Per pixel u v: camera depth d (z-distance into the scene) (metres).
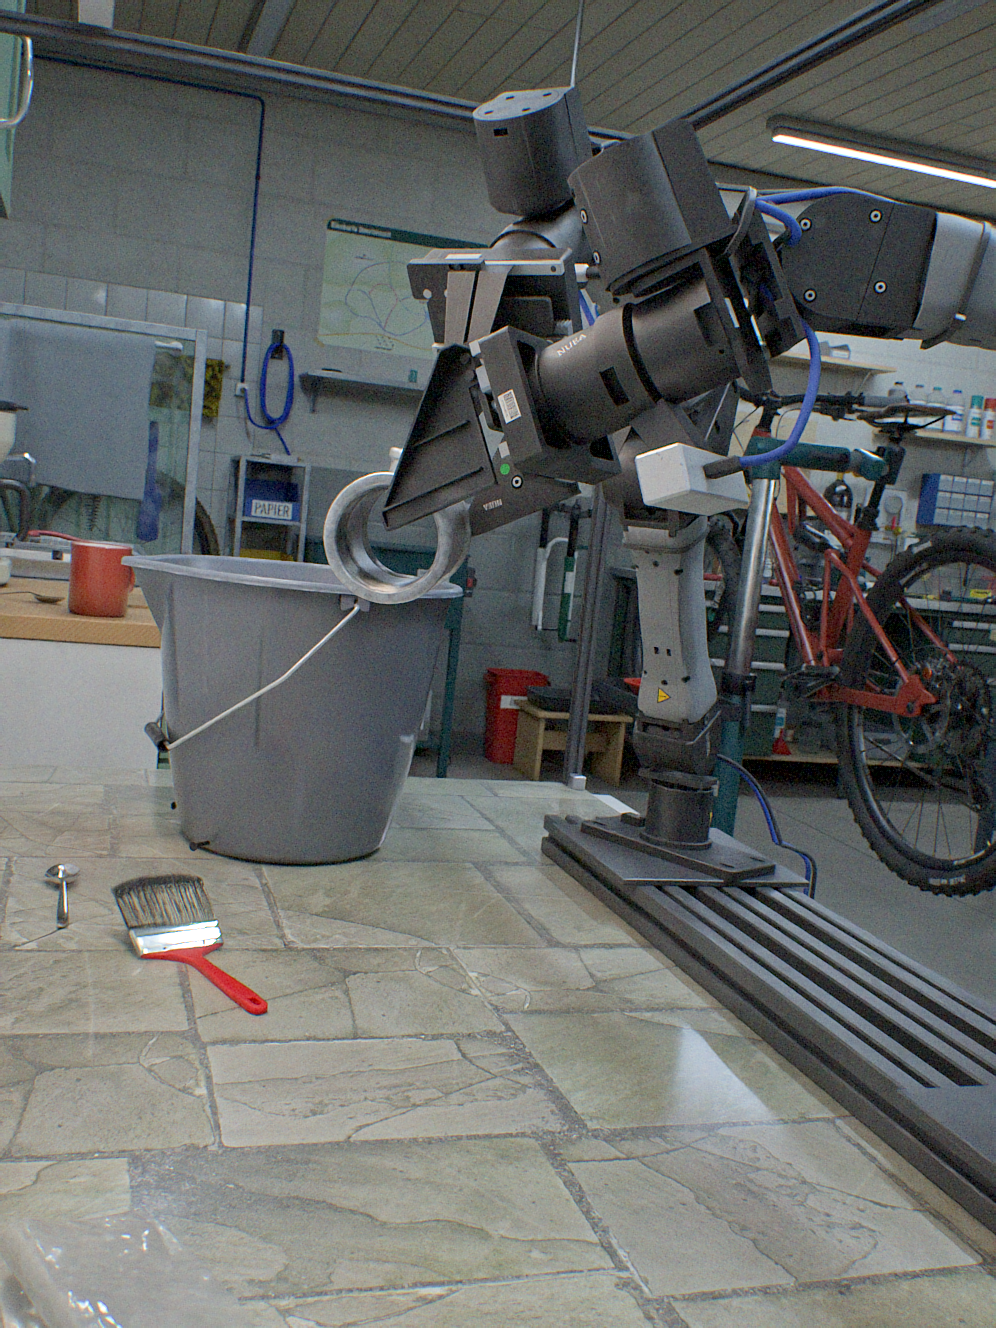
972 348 6.342
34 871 1.150
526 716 5.505
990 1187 0.716
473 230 5.543
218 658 1.189
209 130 5.175
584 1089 0.828
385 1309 0.583
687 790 1.246
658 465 0.639
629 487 1.103
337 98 5.264
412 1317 0.579
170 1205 0.648
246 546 5.440
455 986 0.978
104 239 5.116
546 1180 0.711
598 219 0.654
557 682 5.943
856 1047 0.838
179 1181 0.671
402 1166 0.709
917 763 5.875
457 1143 0.741
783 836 4.899
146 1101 0.752
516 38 4.524
